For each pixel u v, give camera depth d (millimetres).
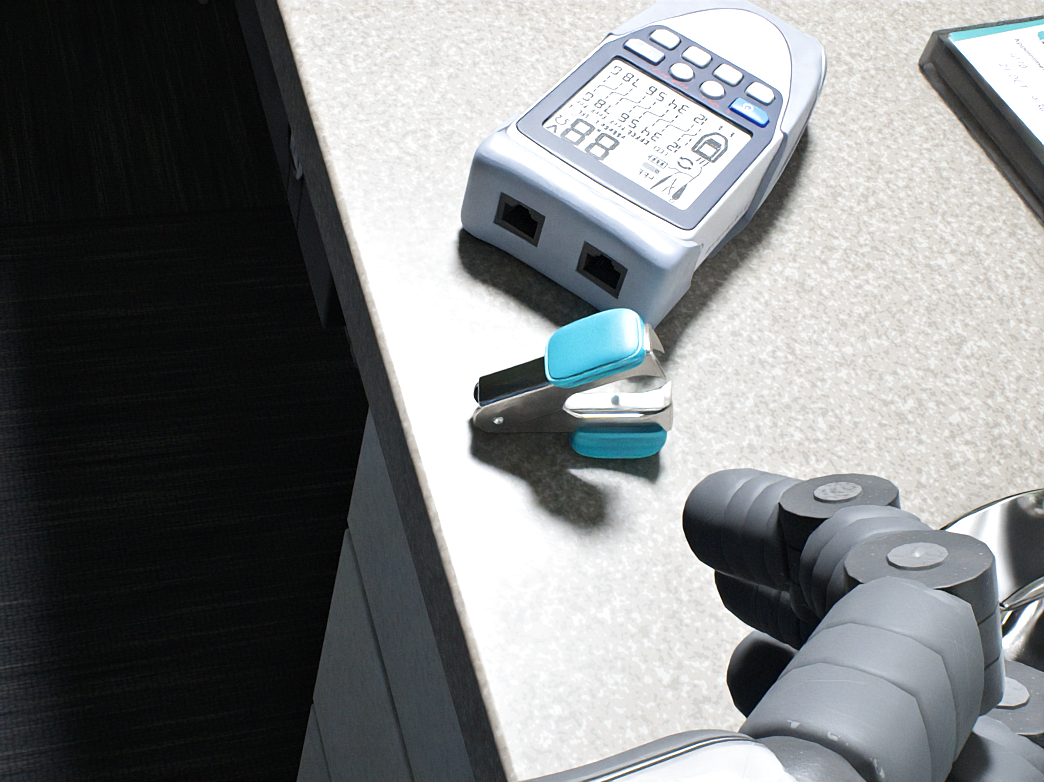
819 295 532
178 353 1405
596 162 498
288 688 1223
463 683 432
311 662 1241
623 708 420
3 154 1515
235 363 1410
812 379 507
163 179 1534
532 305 505
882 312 533
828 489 239
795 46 559
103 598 1241
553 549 448
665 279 479
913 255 553
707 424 487
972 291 548
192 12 1694
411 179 530
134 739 1174
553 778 163
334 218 524
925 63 625
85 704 1184
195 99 1612
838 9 637
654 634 436
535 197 490
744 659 300
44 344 1384
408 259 507
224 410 1376
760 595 277
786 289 531
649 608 441
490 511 452
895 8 645
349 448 1376
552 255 501
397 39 574
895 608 196
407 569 569
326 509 1332
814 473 483
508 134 500
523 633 429
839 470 486
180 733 1184
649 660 431
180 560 1275
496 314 499
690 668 432
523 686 419
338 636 700
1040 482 498
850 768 169
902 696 180
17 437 1319
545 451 469
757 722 178
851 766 170
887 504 232
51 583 1241
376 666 634
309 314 1462
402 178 529
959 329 535
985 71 596
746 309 521
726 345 510
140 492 1308
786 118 531
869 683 181
